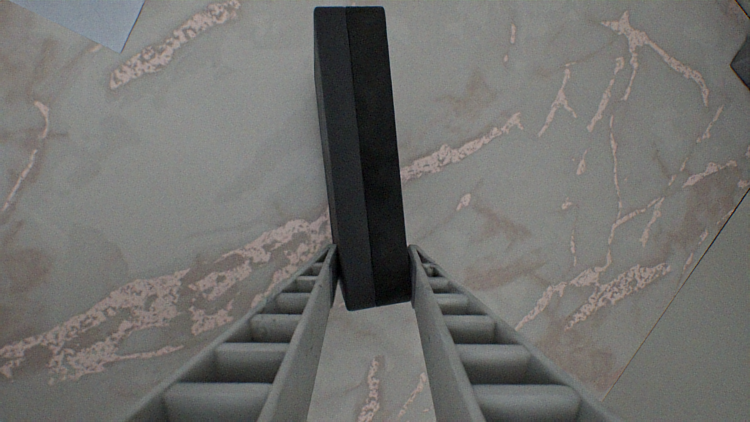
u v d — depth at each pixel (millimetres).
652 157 231
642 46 223
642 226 233
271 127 183
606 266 230
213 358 74
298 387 74
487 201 210
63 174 166
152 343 179
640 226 233
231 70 177
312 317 91
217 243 182
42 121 163
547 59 211
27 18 159
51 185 165
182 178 176
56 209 167
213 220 181
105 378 176
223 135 179
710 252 242
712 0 231
